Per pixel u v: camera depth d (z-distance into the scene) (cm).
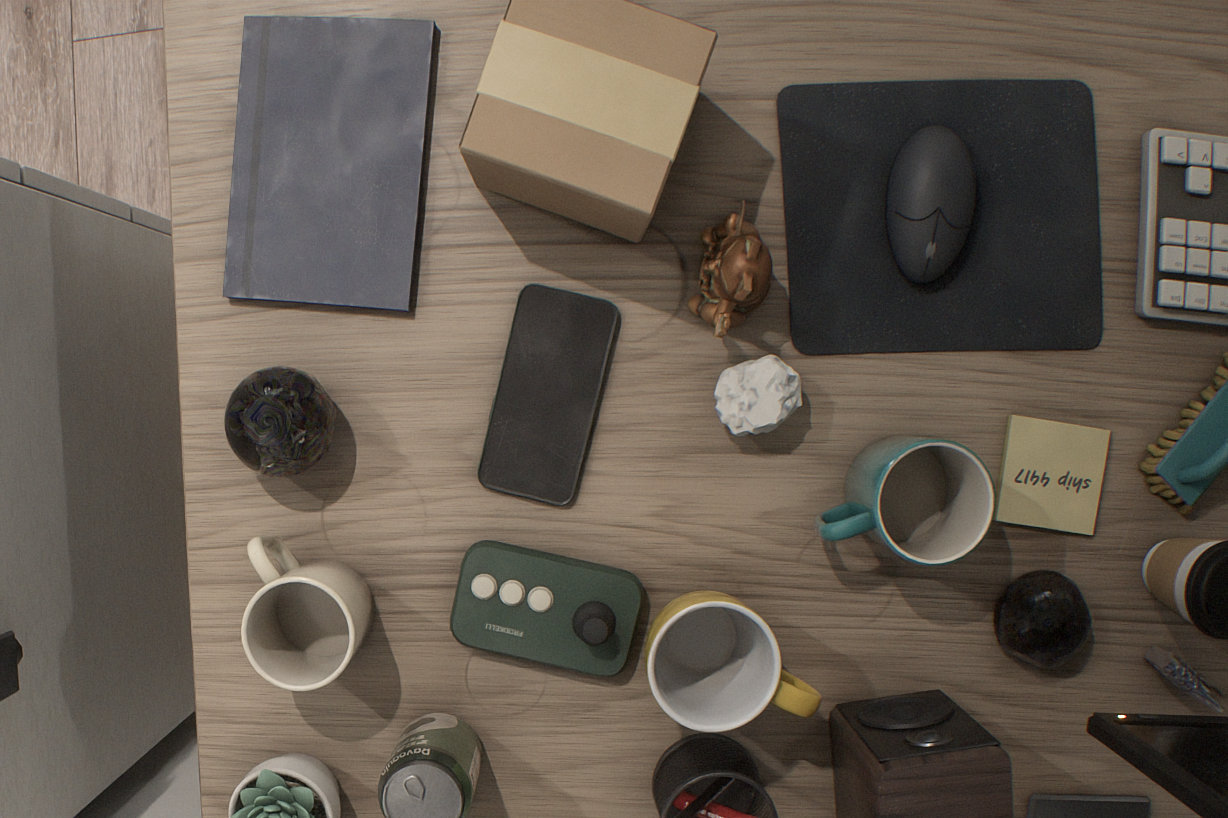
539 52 64.3
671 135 63.8
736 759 85.8
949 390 75.4
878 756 69.9
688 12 73.3
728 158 75.3
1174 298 66.8
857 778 74.5
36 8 154.9
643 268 78.9
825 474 79.2
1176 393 70.9
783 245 75.9
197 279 87.0
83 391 106.6
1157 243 67.2
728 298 72.6
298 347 86.5
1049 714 79.0
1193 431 69.2
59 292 100.4
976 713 80.5
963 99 69.7
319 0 79.2
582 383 81.3
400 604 89.7
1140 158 67.5
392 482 87.4
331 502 89.0
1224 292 65.7
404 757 81.1
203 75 82.8
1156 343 70.4
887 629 80.8
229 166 84.1
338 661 87.8
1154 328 70.2
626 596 83.0
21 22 156.0
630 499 83.3
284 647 90.0
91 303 107.4
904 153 69.9
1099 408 72.7
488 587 84.9
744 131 74.5
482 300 82.3
